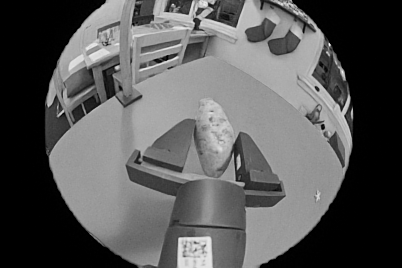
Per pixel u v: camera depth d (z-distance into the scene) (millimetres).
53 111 988
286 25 757
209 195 80
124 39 214
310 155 353
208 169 175
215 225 62
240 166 142
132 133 286
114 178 214
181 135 149
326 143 427
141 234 158
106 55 618
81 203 144
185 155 126
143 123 309
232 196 82
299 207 228
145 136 289
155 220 185
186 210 74
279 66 1084
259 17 892
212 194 81
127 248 122
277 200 106
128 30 204
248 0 806
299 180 284
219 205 74
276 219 210
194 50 1645
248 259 137
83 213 129
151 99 363
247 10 911
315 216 191
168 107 356
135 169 100
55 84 406
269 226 198
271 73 1186
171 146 132
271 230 191
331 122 871
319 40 592
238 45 1248
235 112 396
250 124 378
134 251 123
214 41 1395
